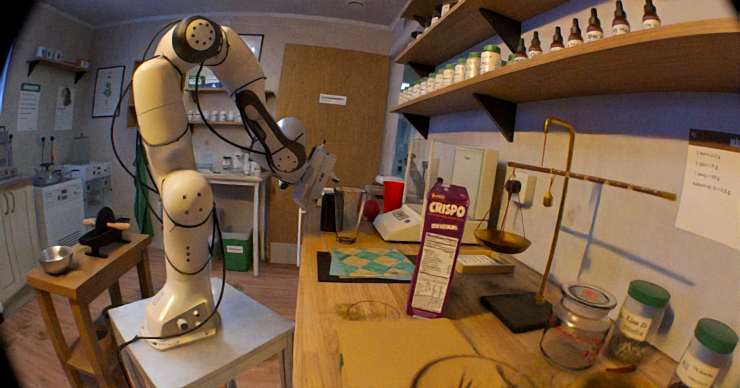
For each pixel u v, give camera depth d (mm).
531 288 647
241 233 2698
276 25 2475
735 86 215
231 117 2469
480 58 834
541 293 540
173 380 448
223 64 595
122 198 2449
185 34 446
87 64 1904
